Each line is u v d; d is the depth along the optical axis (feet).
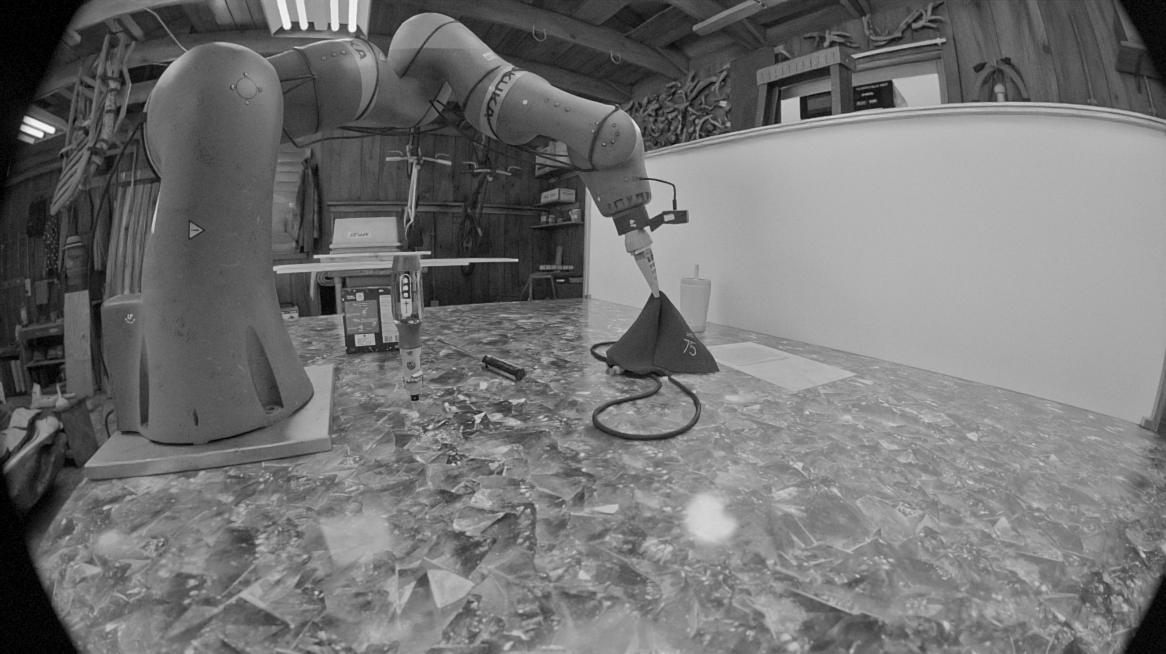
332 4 4.460
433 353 2.378
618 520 0.911
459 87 1.868
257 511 0.744
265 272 1.175
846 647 0.493
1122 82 1.606
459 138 13.051
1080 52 2.067
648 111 9.852
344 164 11.030
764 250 3.259
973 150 1.759
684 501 0.991
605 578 0.716
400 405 1.537
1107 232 1.103
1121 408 1.064
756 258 3.337
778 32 6.622
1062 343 1.431
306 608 0.521
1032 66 2.850
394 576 0.657
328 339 2.610
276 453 0.991
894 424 1.414
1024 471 0.904
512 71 1.852
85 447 3.465
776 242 3.151
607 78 10.354
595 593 0.674
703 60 8.467
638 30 7.564
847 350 2.720
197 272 0.899
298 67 1.219
